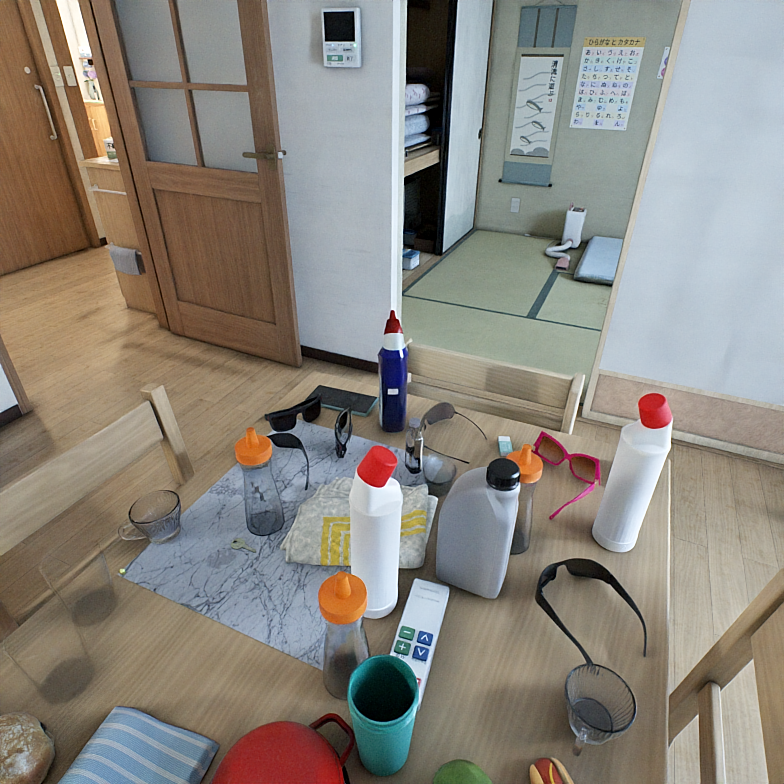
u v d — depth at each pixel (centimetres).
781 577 68.8
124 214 314.2
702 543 186.8
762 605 70.9
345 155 232.1
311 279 272.4
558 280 404.7
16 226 402.8
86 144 432.6
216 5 211.1
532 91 446.3
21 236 407.8
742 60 166.2
